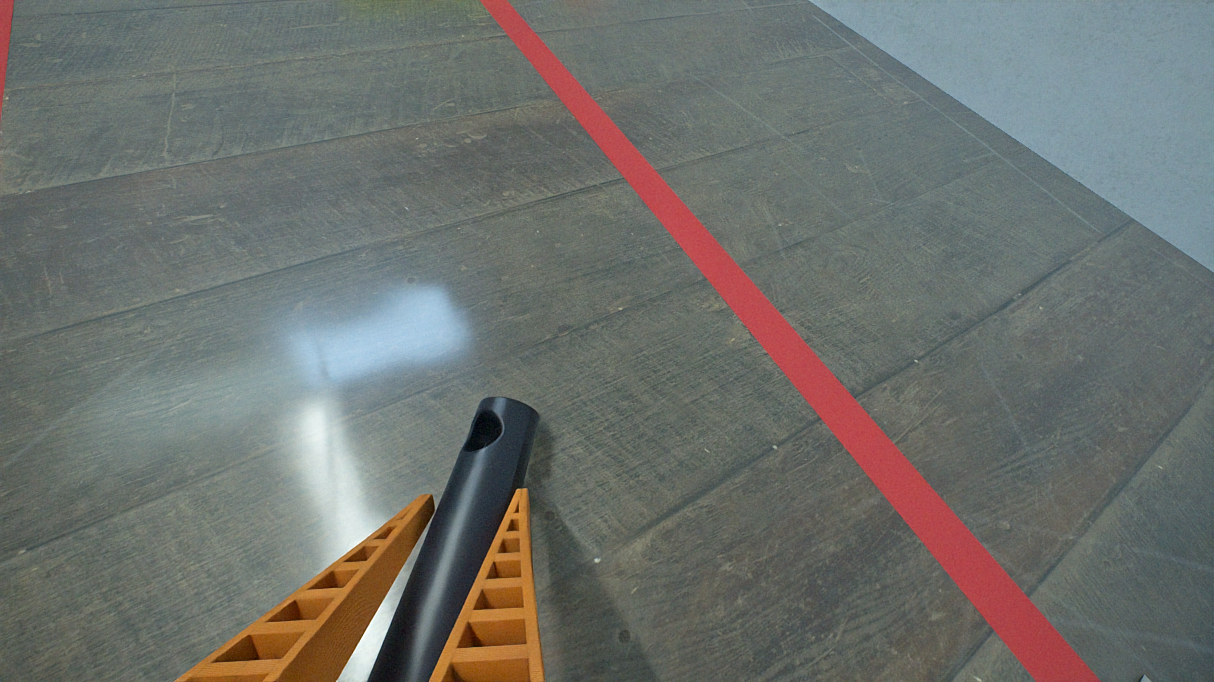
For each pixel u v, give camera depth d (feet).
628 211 0.899
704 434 0.659
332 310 0.682
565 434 0.628
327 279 0.711
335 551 0.514
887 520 0.627
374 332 0.672
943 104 1.365
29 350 0.586
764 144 1.103
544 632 0.500
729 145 1.078
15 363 0.575
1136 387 0.835
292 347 0.641
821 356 0.769
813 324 0.806
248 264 0.705
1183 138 1.313
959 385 0.777
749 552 0.578
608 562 0.548
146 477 0.527
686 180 0.980
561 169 0.940
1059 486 0.696
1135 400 0.817
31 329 0.601
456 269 0.758
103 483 0.517
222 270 0.692
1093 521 0.672
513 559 0.386
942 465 0.687
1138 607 0.611
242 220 0.750
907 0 1.779
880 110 1.286
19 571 0.464
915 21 1.782
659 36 1.340
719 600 0.543
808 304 0.831
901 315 0.850
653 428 0.652
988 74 1.646
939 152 1.204
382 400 0.617
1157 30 1.282
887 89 1.366
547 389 0.662
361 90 0.989
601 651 0.498
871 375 0.762
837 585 0.571
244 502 0.527
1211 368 0.893
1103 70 1.399
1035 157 1.265
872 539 0.610
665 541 0.570
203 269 0.689
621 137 1.032
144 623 0.456
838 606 0.558
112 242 0.692
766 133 1.131
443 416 0.617
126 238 0.699
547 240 0.824
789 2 1.640
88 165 0.767
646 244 0.855
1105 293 0.975
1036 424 0.755
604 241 0.844
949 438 0.715
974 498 0.665
